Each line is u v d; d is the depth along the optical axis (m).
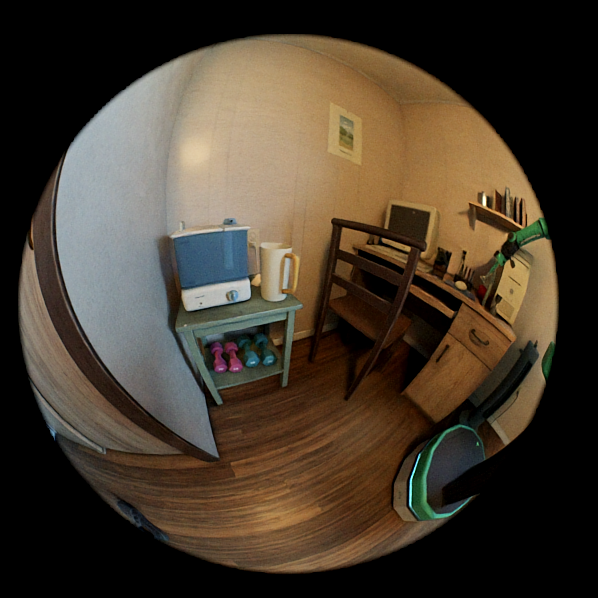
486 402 0.362
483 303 0.393
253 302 0.616
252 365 0.820
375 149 0.729
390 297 1.395
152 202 0.355
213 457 0.436
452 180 0.559
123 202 0.184
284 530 0.200
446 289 0.538
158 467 0.342
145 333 0.306
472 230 0.577
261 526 0.213
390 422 0.683
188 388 0.544
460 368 0.470
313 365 1.082
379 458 0.506
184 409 0.411
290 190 0.725
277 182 0.678
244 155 0.543
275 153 0.588
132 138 0.106
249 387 0.897
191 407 0.489
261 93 0.338
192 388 0.602
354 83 0.326
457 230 0.698
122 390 0.148
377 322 0.759
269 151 0.572
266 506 0.320
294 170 0.672
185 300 0.482
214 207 0.624
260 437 0.640
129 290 0.251
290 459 0.549
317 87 0.358
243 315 0.542
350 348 1.237
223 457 0.514
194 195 0.554
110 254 0.172
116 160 0.099
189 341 0.511
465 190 0.498
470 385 0.395
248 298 0.603
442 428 0.534
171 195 0.503
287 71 0.236
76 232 0.069
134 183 0.207
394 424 0.666
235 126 0.434
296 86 0.339
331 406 0.815
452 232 0.743
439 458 0.262
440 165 0.582
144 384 0.233
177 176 0.468
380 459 0.499
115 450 0.270
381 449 0.549
